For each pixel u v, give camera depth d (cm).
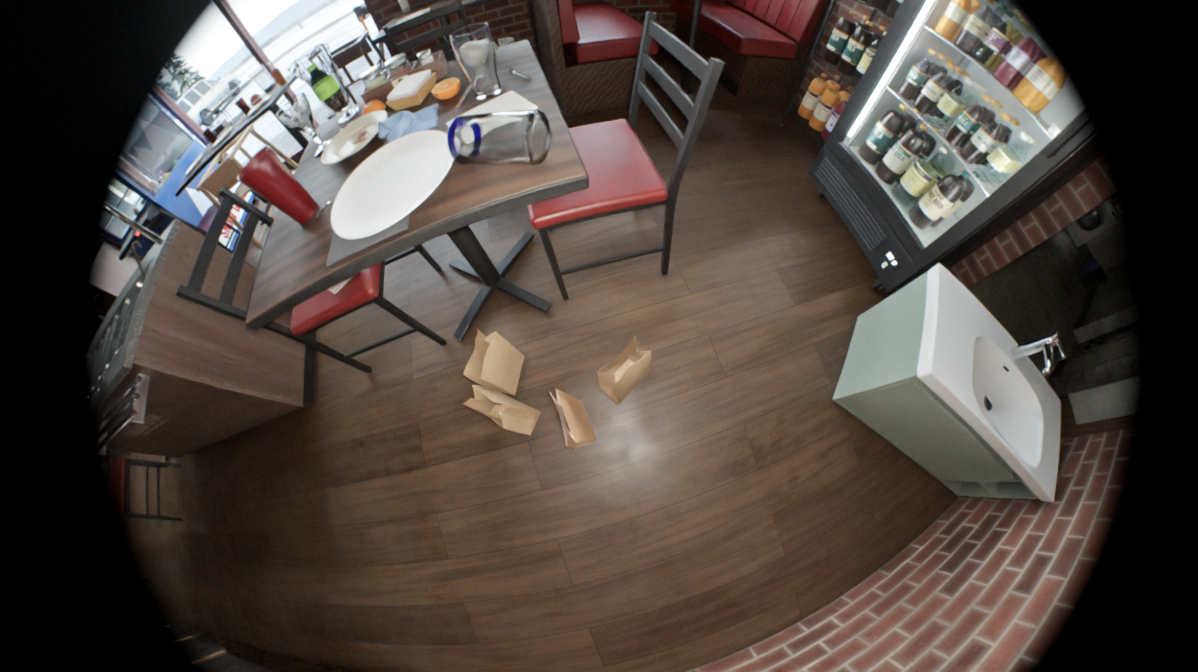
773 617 78.7
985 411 61.9
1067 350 103.6
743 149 148.2
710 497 94.7
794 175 142.2
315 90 39.8
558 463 99.4
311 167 50.0
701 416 103.5
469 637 77.8
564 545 90.5
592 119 157.7
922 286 74.4
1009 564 37.8
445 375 109.6
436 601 82.0
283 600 73.3
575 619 81.6
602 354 111.2
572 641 78.7
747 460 98.1
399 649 73.3
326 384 108.7
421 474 97.6
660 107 67.4
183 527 74.8
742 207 133.1
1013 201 41.8
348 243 39.3
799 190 138.3
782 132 156.1
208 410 62.6
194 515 79.5
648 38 60.6
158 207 68.6
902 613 53.4
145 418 41.6
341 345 114.7
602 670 74.6
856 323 112.9
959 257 90.4
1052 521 34.3
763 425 101.8
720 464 98.1
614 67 135.0
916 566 68.1
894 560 79.1
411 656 72.7
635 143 82.4
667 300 117.6
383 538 88.9
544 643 78.3
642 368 90.3
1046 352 43.1
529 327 115.1
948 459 75.2
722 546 89.0
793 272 121.5
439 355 112.2
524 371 109.7
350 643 71.2
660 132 152.3
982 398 63.9
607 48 122.2
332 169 48.2
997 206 46.5
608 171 78.3
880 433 97.1
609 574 87.1
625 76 142.1
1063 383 84.0
